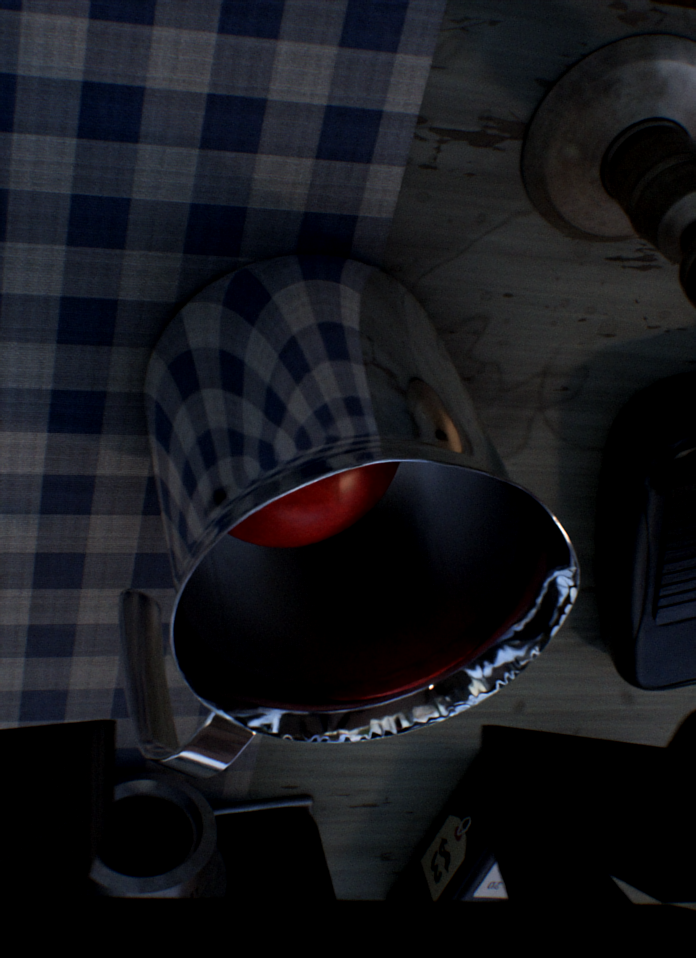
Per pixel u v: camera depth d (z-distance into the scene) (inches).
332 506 14.87
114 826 20.18
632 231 16.64
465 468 12.97
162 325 16.35
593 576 20.71
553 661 21.73
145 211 15.39
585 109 15.45
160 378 15.82
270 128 15.09
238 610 16.20
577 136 15.59
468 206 16.26
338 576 17.12
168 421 15.21
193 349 15.38
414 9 14.61
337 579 17.09
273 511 14.79
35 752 5.34
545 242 16.81
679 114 15.58
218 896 20.68
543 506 13.49
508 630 15.27
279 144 15.23
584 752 5.41
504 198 16.30
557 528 13.81
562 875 5.85
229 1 14.13
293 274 15.63
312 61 14.72
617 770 4.89
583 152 15.68
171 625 13.70
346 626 16.53
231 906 2.28
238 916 2.24
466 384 17.91
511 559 15.35
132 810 20.42
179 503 14.34
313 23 14.47
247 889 20.91
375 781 22.64
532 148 15.83
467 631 15.74
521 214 16.49
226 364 14.80
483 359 17.72
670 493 18.23
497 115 15.61
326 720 15.50
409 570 16.82
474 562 16.08
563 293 17.34
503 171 16.07
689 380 18.47
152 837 20.08
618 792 4.88
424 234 16.37
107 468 17.48
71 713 20.09
